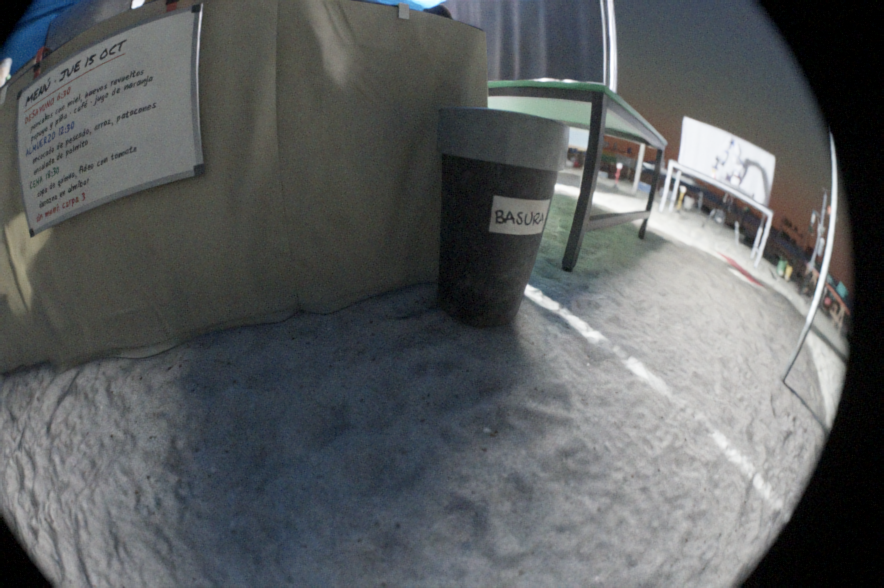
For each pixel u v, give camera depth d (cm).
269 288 72.7
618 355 61.7
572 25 60.5
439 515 33.5
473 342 69.1
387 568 25.8
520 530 29.5
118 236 46.0
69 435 27.1
